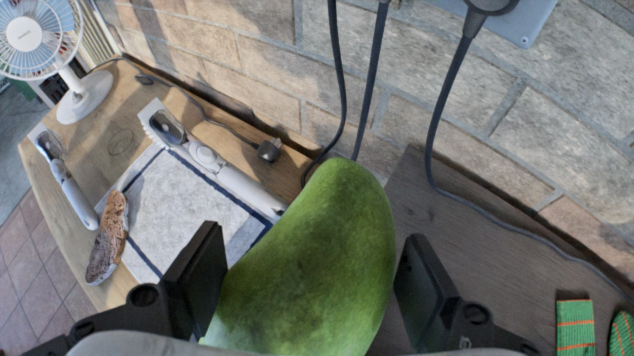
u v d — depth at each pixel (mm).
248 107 498
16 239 1027
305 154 511
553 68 150
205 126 499
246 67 397
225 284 101
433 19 188
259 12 289
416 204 262
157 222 395
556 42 135
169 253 371
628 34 92
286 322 85
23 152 468
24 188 1211
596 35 110
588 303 193
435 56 216
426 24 200
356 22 235
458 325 61
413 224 251
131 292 61
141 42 549
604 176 171
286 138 505
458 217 255
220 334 87
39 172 438
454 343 55
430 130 207
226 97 516
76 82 505
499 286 217
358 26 238
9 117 1593
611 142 151
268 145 433
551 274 219
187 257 78
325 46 282
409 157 290
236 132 475
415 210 259
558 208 239
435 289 74
